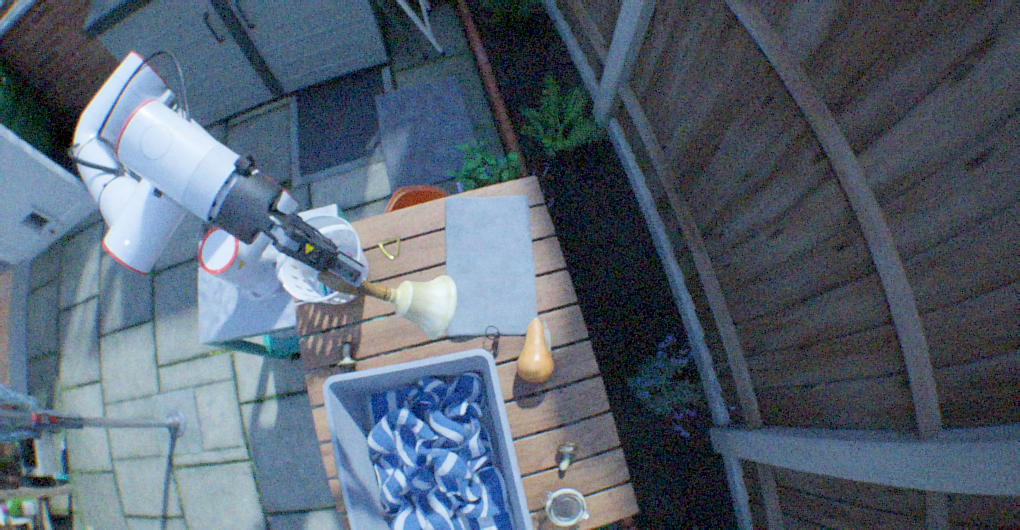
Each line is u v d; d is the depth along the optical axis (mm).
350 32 1621
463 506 705
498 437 729
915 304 511
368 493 685
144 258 411
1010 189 281
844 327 712
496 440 764
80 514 1234
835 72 568
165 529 1273
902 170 489
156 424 1280
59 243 1679
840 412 742
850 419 710
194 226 1686
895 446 522
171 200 420
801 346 861
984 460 305
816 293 791
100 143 504
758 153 876
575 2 1571
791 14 610
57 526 1181
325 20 1511
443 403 765
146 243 407
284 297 1004
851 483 694
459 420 766
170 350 1517
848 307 689
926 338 487
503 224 894
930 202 442
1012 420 286
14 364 1441
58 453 1320
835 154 611
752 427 1096
